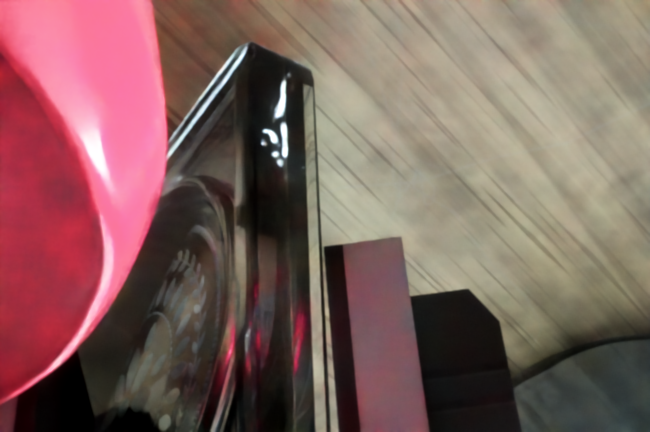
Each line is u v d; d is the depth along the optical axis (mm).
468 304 153
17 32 88
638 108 176
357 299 148
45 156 97
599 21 168
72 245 102
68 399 156
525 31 169
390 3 166
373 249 154
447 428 140
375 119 176
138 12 98
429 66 171
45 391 146
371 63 171
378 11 167
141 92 97
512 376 203
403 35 169
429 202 184
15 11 88
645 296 194
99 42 93
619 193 184
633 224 187
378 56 170
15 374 110
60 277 105
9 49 88
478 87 173
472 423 140
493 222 186
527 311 195
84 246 100
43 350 108
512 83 173
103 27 93
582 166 181
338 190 182
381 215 185
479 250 189
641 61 172
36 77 89
